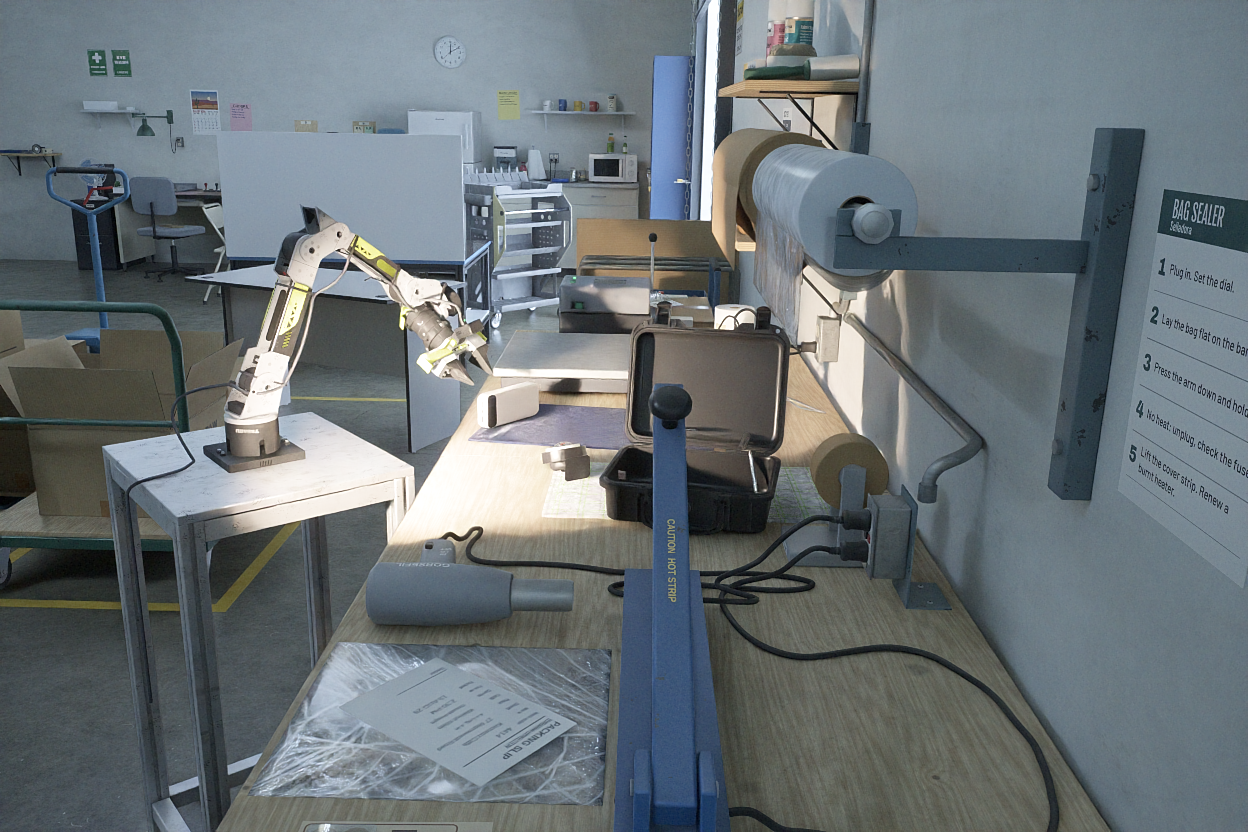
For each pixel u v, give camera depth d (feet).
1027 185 4.078
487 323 23.604
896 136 6.208
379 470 6.183
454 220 19.738
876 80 6.776
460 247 19.873
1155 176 3.061
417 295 6.876
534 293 27.678
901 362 5.863
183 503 5.611
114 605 10.945
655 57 26.367
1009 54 4.311
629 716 3.308
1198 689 2.767
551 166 34.446
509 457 6.398
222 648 10.118
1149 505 3.050
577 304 9.300
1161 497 2.981
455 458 6.362
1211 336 2.739
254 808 3.137
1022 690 4.013
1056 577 3.715
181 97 34.105
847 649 4.094
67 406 11.006
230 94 34.047
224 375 12.267
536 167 33.471
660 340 5.954
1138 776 3.083
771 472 5.700
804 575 4.812
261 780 3.267
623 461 5.755
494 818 3.112
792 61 7.458
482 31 33.359
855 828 3.096
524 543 5.117
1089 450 3.398
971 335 4.726
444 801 3.184
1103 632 3.334
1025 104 4.118
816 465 4.887
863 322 7.009
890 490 6.164
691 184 26.300
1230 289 2.655
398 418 17.848
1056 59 3.817
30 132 34.508
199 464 6.232
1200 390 2.787
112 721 8.879
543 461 6.067
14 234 35.431
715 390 5.898
